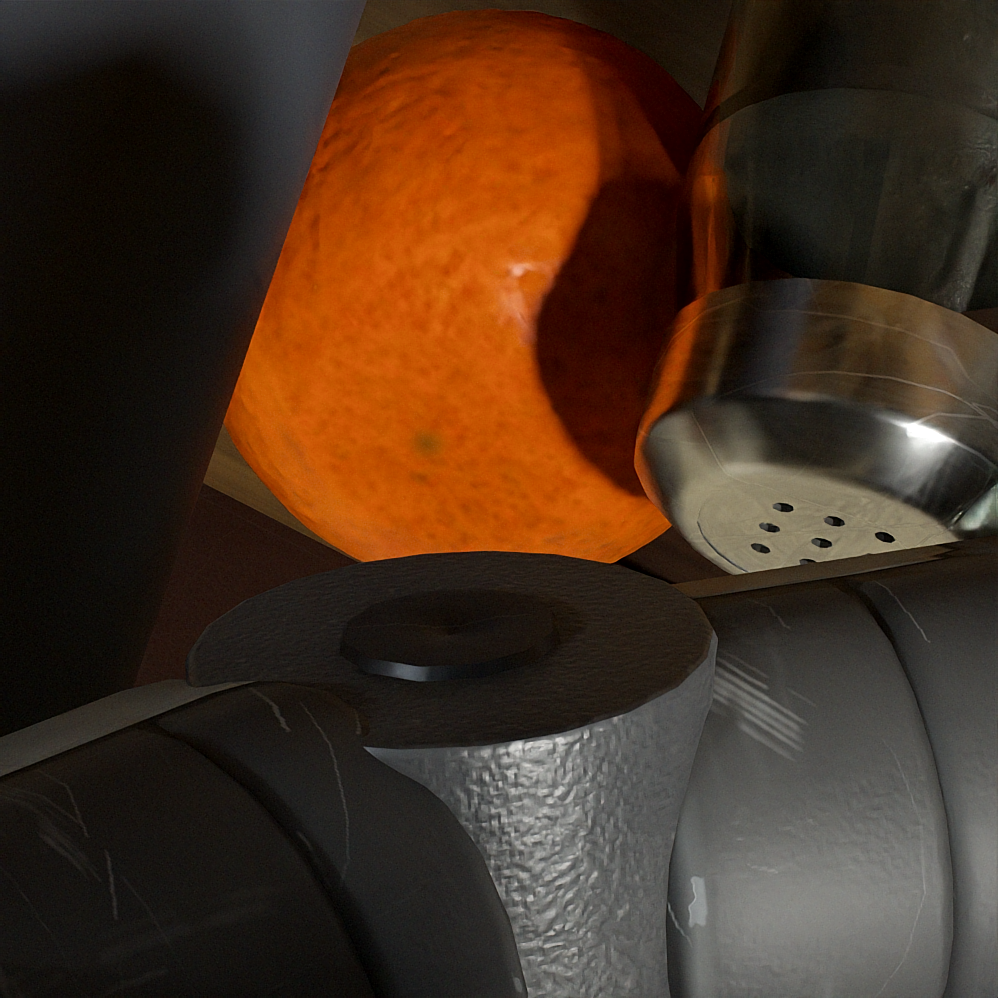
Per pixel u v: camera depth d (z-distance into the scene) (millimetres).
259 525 891
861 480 257
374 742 100
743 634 109
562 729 100
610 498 302
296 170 217
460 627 109
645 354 294
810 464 258
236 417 310
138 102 194
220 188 202
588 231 291
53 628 185
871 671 108
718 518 272
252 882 93
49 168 187
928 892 106
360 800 98
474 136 292
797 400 256
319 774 98
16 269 184
